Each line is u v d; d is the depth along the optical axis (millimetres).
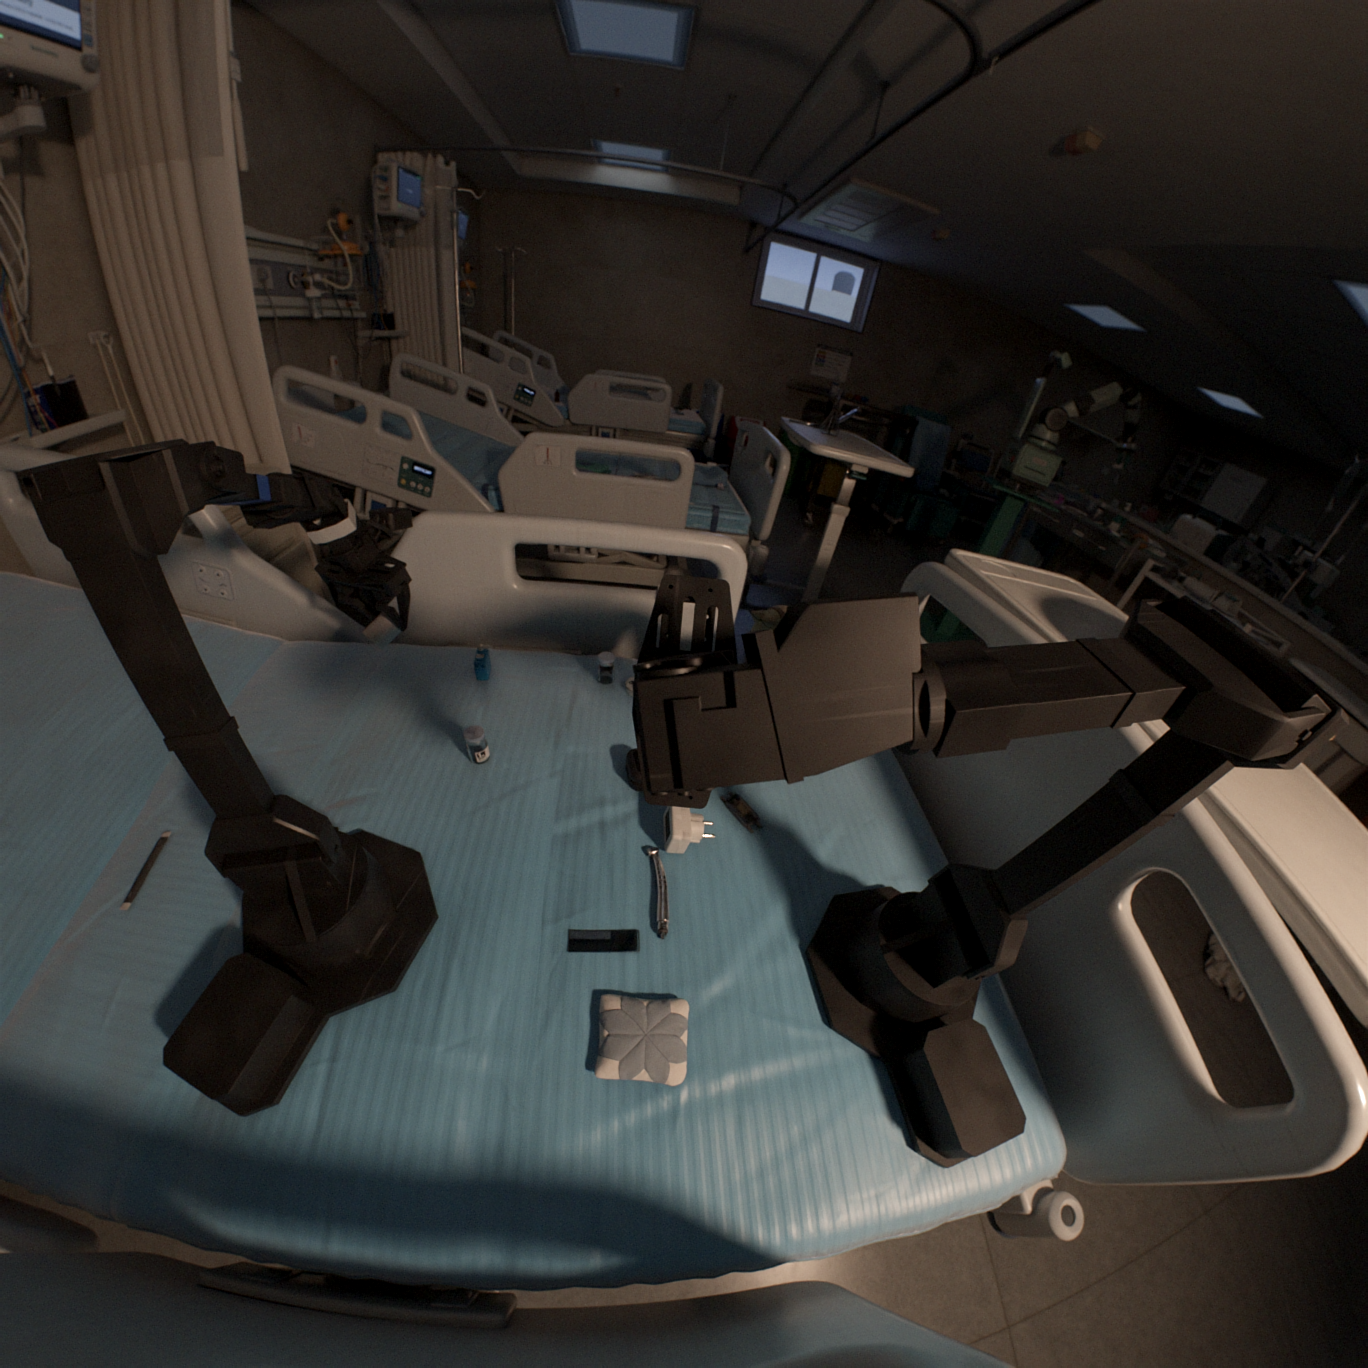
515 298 3433
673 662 185
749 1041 412
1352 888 292
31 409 590
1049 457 1781
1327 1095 180
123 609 189
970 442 4475
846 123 1398
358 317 1795
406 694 691
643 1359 203
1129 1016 360
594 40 1151
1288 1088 854
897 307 3607
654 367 3985
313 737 595
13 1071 232
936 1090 350
